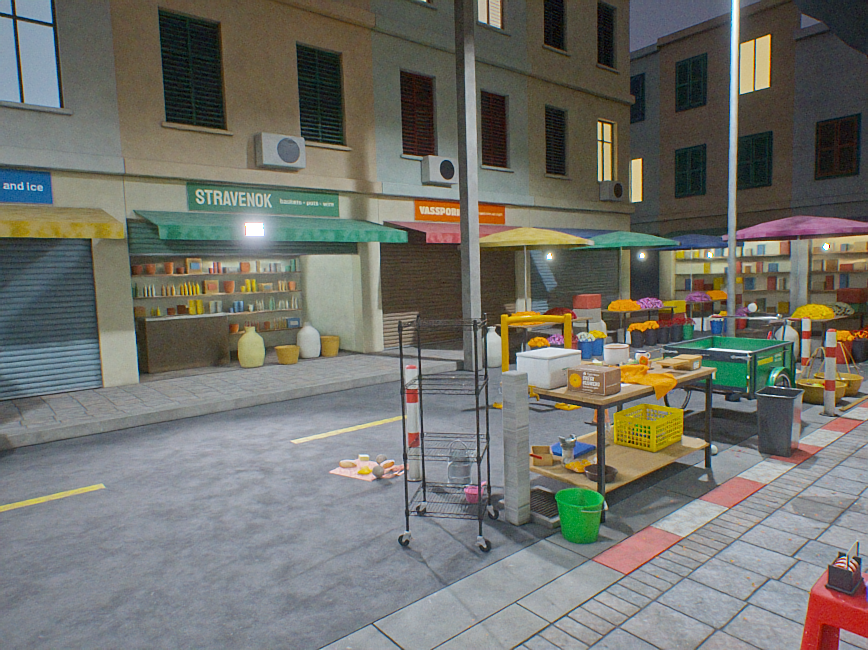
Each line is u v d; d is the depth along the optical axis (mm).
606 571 2926
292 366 9303
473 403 6800
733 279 7702
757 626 2449
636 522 3479
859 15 1896
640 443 4260
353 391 7745
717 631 2424
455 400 6992
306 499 4011
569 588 2781
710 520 3477
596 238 11779
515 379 3399
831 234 10431
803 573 2853
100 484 4445
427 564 3057
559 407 6404
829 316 9016
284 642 2439
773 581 2790
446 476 4377
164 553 3277
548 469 3893
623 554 3094
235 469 4698
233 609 2696
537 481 4211
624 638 2397
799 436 5095
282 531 3514
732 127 7543
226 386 7724
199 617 2641
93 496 4199
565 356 3862
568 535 3256
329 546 3298
